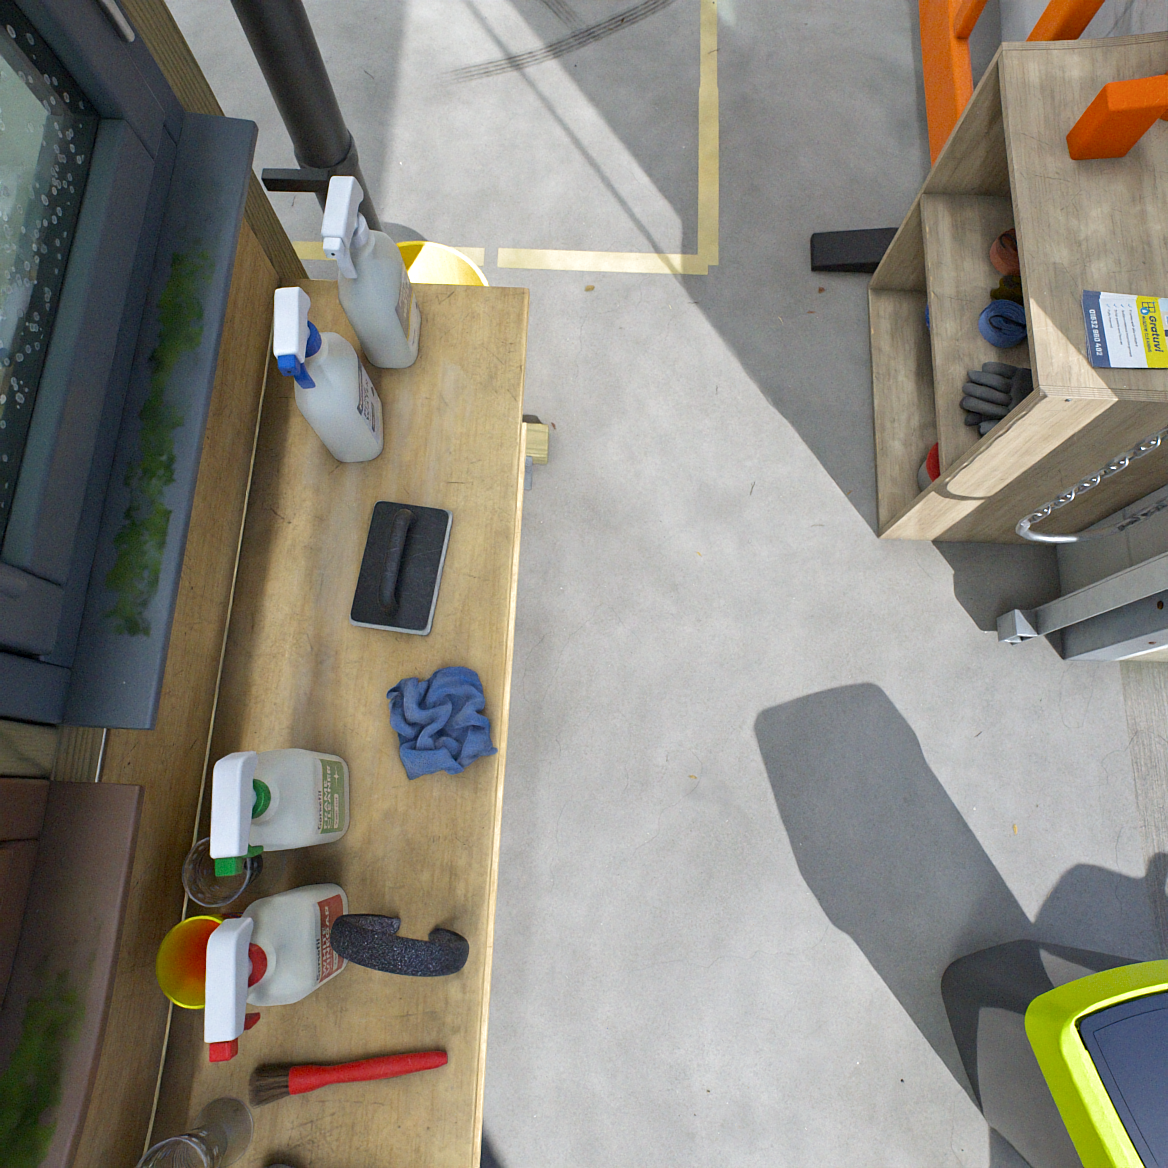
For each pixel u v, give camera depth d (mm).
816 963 1494
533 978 1490
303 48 903
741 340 1805
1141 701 1609
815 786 1570
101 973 661
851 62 1991
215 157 849
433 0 2041
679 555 1684
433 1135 881
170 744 895
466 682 983
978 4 1567
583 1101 1441
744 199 1894
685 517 1705
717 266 1851
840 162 1919
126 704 712
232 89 1976
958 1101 1439
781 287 1837
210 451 959
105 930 669
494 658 1008
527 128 1944
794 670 1625
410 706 959
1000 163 1447
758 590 1666
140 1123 867
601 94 1968
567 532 1697
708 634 1643
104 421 742
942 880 1529
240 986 684
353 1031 907
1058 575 1672
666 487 1721
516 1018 1474
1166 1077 1046
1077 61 1227
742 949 1500
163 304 802
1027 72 1224
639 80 1978
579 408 1766
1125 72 1221
